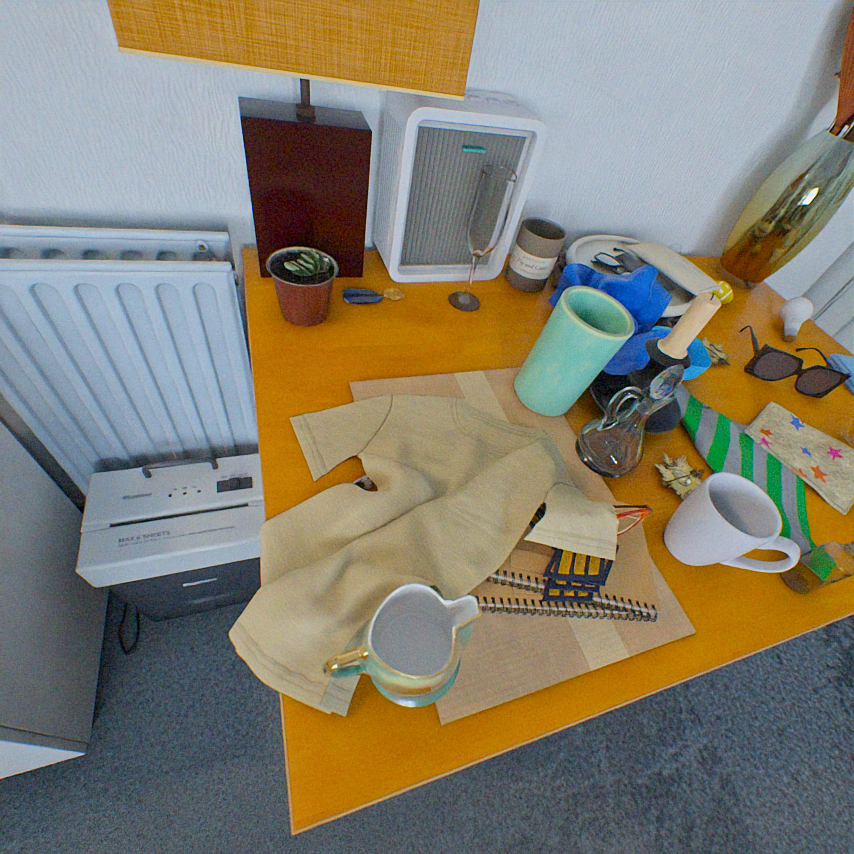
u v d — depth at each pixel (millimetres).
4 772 751
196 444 942
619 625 464
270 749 926
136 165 667
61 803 820
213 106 640
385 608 375
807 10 773
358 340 676
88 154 641
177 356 754
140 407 823
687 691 1159
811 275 1382
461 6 503
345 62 510
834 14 792
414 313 746
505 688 406
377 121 714
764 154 980
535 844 909
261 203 640
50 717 721
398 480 461
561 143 828
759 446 677
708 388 767
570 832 932
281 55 490
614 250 949
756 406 760
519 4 651
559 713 405
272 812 866
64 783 838
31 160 628
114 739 890
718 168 973
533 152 690
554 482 499
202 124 652
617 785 1000
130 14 434
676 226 1066
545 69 726
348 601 406
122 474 858
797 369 777
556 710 406
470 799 935
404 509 459
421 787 933
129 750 884
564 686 420
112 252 677
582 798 973
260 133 574
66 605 813
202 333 732
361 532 458
